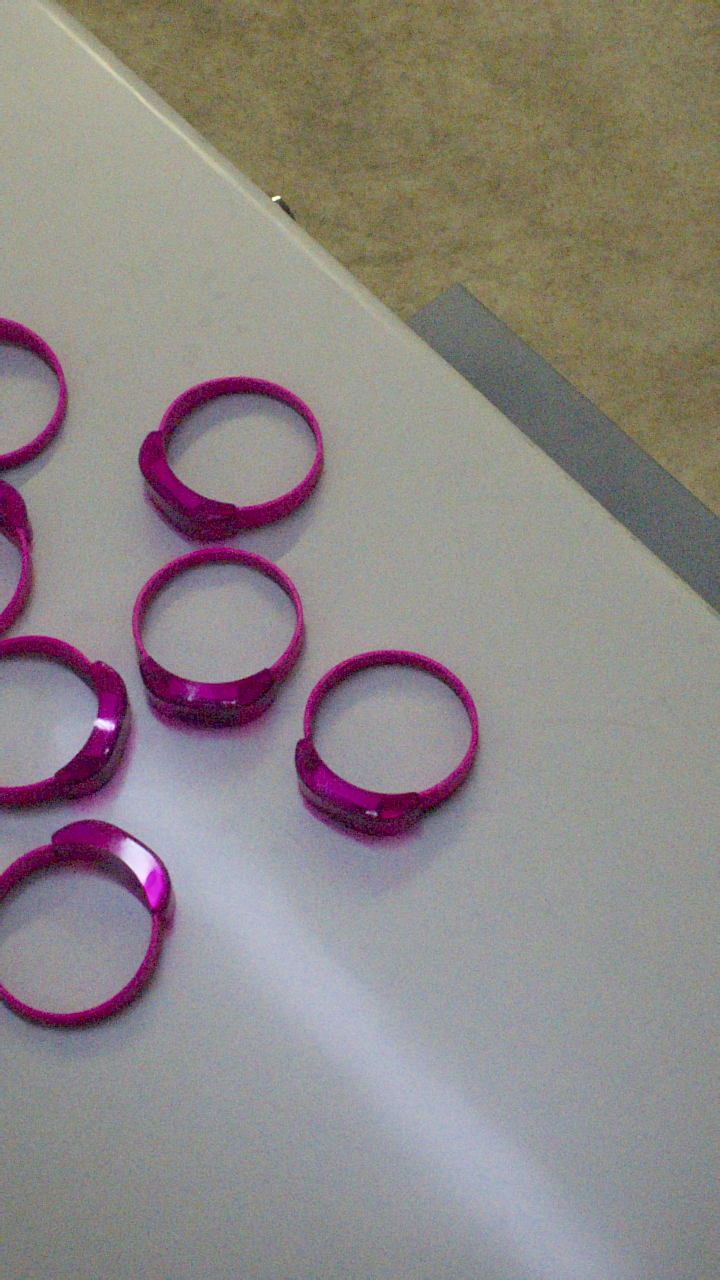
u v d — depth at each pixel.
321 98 2.226
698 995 0.956
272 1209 0.922
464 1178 0.926
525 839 0.987
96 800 0.998
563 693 1.016
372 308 1.105
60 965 0.967
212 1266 0.913
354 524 1.053
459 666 1.022
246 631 1.031
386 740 1.008
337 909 0.975
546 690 1.016
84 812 0.996
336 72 2.239
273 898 0.978
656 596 1.035
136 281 1.112
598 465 1.079
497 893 0.977
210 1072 0.946
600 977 0.960
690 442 2.056
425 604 1.035
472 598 1.036
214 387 1.076
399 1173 0.927
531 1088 0.941
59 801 0.998
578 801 0.994
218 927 0.973
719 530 1.063
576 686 1.017
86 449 1.073
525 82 2.230
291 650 1.010
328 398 1.082
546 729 1.008
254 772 1.002
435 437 1.072
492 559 1.044
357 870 0.982
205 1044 0.951
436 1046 0.949
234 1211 0.922
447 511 1.055
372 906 0.975
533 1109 0.937
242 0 2.279
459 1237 0.916
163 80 2.239
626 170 2.184
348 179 2.185
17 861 0.970
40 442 1.067
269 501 1.042
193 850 0.988
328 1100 0.941
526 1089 0.941
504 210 2.167
